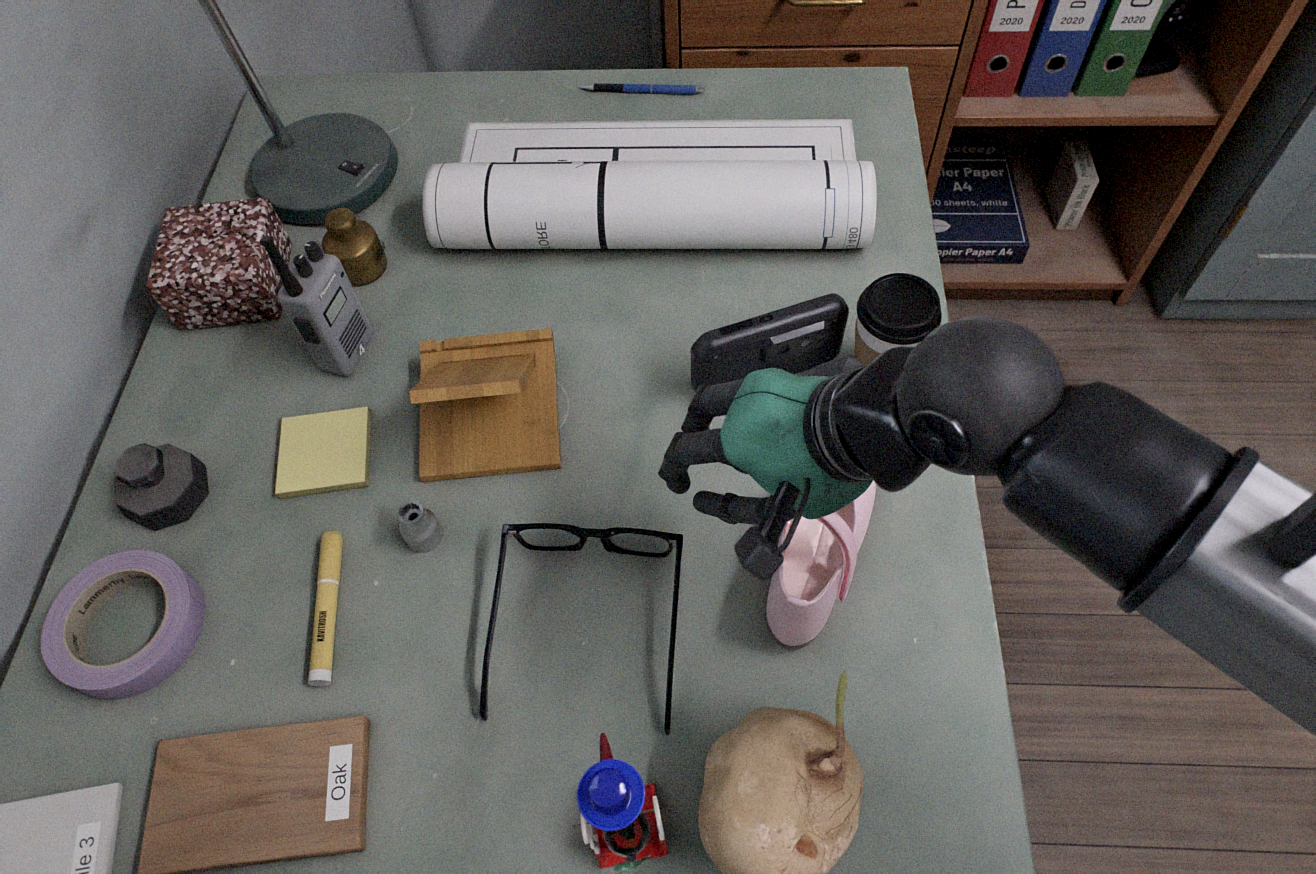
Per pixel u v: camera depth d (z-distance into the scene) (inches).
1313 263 62.91
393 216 37.22
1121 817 51.85
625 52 72.29
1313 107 52.37
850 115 39.15
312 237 36.82
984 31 53.96
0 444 29.58
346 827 24.54
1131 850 50.94
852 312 33.59
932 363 15.91
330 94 41.47
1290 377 66.71
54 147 31.86
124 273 35.77
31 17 30.72
